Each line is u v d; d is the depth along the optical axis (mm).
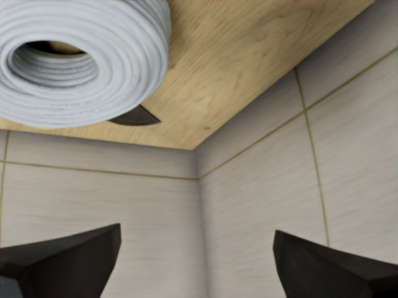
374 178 252
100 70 229
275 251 145
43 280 83
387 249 229
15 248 90
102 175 467
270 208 372
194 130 461
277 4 247
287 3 245
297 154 342
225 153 471
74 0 160
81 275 107
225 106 403
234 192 441
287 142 357
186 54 305
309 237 312
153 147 519
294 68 356
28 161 425
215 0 242
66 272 97
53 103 259
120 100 262
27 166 422
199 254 491
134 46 203
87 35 188
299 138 341
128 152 497
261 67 331
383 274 77
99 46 199
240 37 286
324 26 271
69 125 290
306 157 329
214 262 466
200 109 406
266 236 372
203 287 475
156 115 413
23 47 239
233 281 418
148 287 440
